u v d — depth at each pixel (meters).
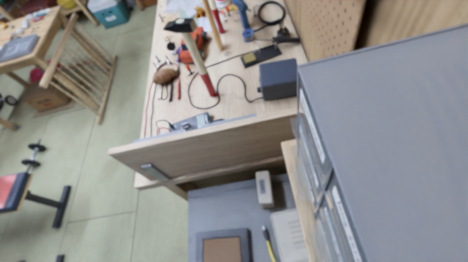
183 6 1.281
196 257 0.643
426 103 0.168
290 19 1.023
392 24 0.339
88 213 1.813
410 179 0.145
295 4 0.900
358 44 0.457
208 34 1.108
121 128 2.194
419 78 0.179
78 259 1.644
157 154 0.624
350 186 0.151
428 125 0.159
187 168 0.719
